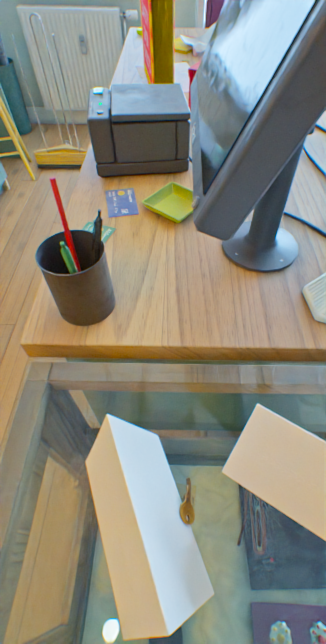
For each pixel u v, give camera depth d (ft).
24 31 7.599
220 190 0.921
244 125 0.834
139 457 0.956
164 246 1.801
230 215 0.976
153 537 0.789
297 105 0.741
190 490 1.079
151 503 0.872
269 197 1.494
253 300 1.579
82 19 7.411
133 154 2.081
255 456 1.019
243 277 1.667
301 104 0.740
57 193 1.246
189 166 2.290
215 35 1.411
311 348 1.429
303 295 1.600
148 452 1.037
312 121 0.768
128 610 0.841
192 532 1.023
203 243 1.817
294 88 0.716
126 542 0.828
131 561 0.805
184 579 0.821
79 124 9.380
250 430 0.986
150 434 1.138
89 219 1.937
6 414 4.382
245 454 1.038
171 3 2.426
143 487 0.879
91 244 1.419
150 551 0.744
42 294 1.595
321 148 2.452
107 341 1.438
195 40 3.809
